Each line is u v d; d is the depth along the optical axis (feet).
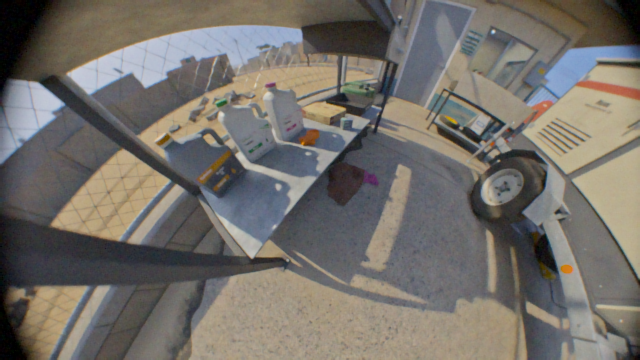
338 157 3.137
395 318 1.339
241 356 0.901
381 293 1.569
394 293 1.556
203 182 0.990
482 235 1.999
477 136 3.809
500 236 1.936
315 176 1.519
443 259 1.795
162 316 0.854
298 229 2.113
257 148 1.552
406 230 2.139
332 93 3.747
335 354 1.071
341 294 1.575
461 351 0.834
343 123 2.038
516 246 1.712
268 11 0.547
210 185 1.082
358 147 3.418
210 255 0.558
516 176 1.406
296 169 1.576
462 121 5.880
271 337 1.147
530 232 1.882
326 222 2.204
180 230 1.344
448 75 4.450
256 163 1.638
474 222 2.202
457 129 4.184
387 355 1.026
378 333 1.231
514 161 1.362
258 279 1.608
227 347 0.932
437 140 4.267
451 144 4.289
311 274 1.725
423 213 2.339
